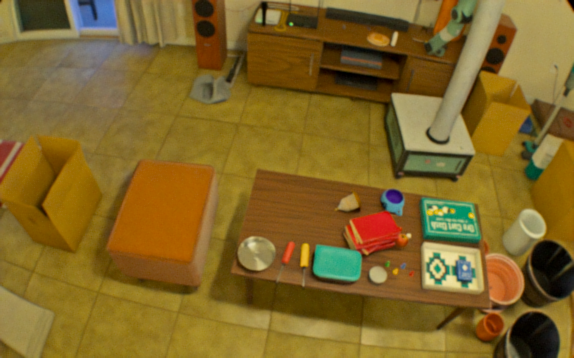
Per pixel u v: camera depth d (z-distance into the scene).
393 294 1.501
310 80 2.749
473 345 1.800
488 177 2.517
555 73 2.788
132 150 2.488
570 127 2.785
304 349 1.781
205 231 1.787
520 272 1.876
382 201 1.728
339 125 2.729
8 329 1.626
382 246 1.577
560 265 1.933
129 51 3.197
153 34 3.096
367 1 2.723
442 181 2.468
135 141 2.539
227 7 2.942
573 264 1.835
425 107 2.450
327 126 2.716
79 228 2.023
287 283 1.521
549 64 2.742
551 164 2.208
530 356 1.728
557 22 2.405
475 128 2.507
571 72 2.093
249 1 2.876
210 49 2.892
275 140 2.605
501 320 1.750
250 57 2.670
